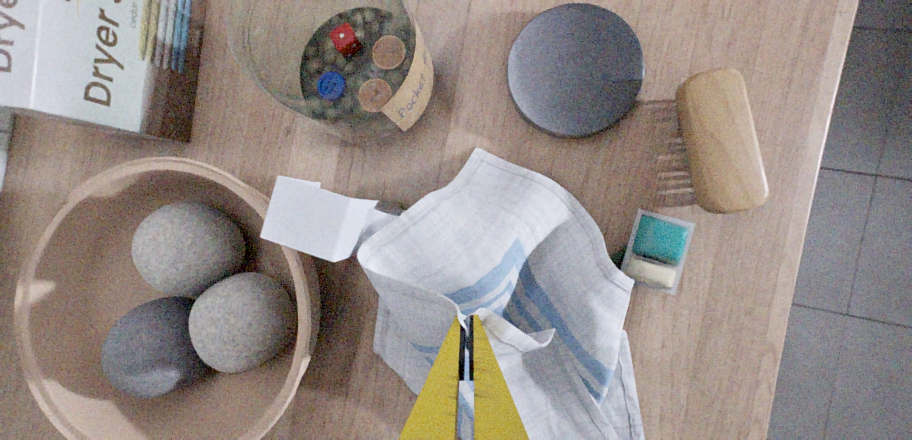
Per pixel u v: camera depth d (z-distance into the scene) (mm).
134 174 255
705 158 244
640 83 268
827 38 267
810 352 1095
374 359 304
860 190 1083
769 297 270
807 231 1098
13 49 217
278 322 257
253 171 318
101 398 276
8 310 345
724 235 273
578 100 273
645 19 281
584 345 258
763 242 270
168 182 278
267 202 258
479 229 237
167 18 290
